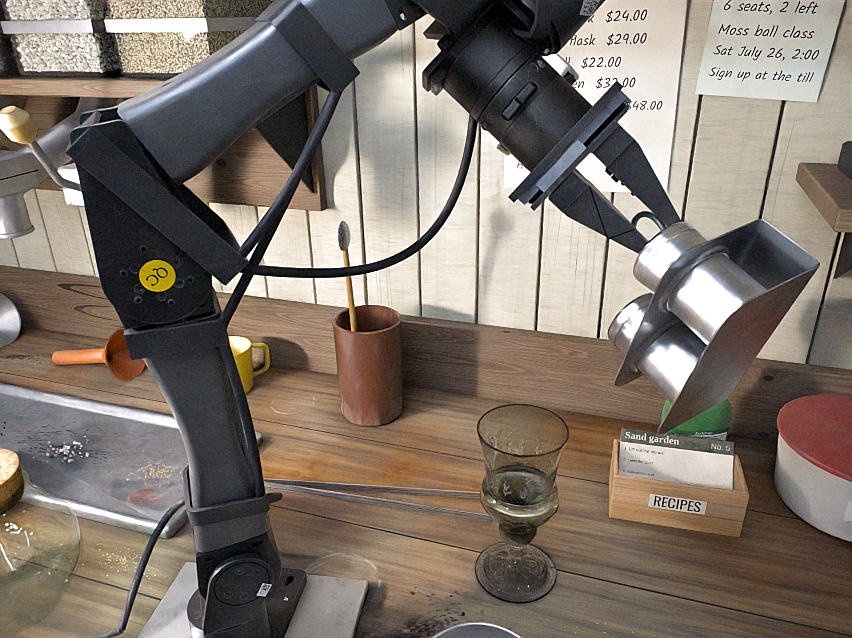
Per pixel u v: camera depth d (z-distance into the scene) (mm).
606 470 844
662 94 790
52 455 883
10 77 849
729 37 745
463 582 681
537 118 443
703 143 800
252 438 467
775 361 871
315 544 733
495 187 902
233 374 444
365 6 397
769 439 899
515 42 446
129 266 397
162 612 638
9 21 805
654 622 633
